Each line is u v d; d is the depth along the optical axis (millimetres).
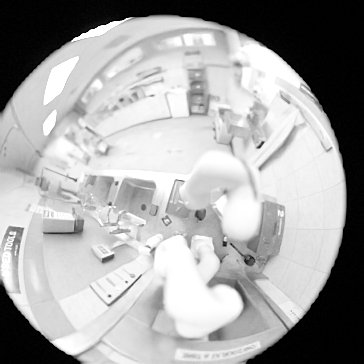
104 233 548
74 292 74
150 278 251
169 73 823
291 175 173
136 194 1028
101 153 2707
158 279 263
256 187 100
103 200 1169
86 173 1293
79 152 2978
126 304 113
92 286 125
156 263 189
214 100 1204
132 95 1472
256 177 103
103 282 161
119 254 386
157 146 1970
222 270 357
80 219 398
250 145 679
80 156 3114
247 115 498
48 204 394
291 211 171
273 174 360
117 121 2436
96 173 1094
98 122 2813
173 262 158
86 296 88
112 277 201
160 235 543
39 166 664
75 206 783
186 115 1862
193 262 152
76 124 2116
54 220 225
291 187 180
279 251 173
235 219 115
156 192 655
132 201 1025
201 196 233
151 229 603
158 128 2181
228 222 128
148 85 1260
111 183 1253
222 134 1188
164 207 609
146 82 1092
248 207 102
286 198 225
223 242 410
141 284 208
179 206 574
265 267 235
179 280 100
